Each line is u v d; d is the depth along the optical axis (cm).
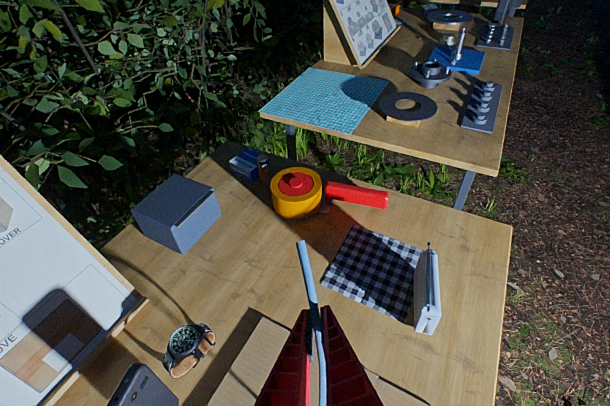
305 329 15.4
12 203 43.7
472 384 44.2
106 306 50.2
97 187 126.5
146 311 54.4
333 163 202.3
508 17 149.6
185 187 64.6
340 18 108.7
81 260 48.5
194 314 53.6
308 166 79.7
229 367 47.4
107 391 46.0
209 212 65.3
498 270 56.4
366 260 59.2
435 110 88.4
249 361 47.1
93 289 49.2
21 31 108.4
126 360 48.9
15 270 43.1
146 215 59.6
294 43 233.2
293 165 80.2
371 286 55.4
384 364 46.6
